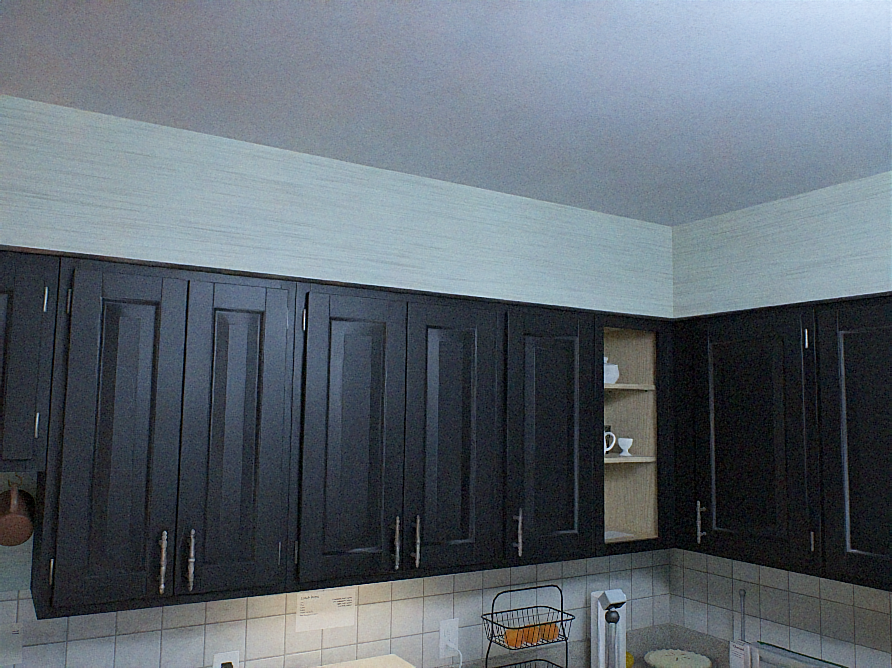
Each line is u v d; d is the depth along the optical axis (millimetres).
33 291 1560
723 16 1190
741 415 2293
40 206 1549
